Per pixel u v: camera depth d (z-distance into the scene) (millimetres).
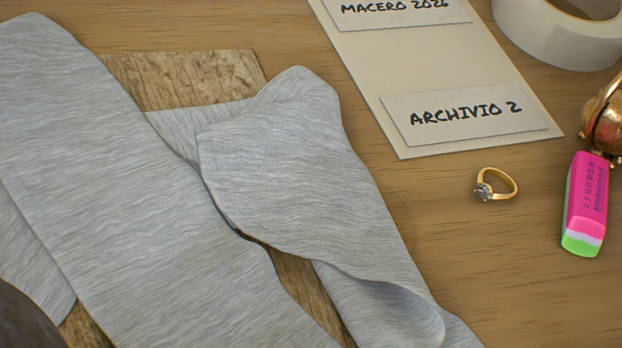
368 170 467
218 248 410
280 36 524
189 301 386
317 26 538
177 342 378
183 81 479
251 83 490
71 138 430
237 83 487
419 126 501
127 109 451
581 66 568
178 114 460
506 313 437
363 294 409
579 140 530
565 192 499
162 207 414
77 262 389
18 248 389
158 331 377
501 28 579
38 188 408
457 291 438
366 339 392
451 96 524
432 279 439
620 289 464
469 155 500
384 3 563
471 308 434
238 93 483
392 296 419
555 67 568
